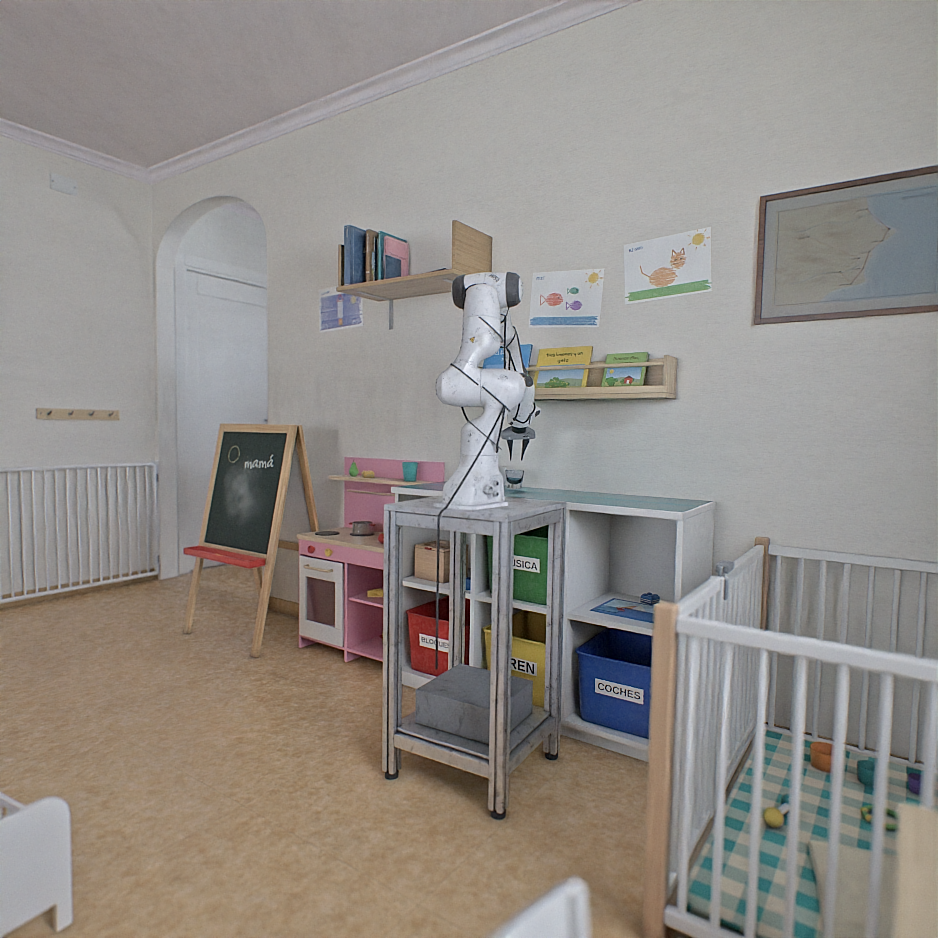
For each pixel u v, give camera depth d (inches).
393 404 114.63
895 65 70.63
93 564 149.46
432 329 108.87
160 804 66.51
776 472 79.34
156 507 159.02
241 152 135.74
